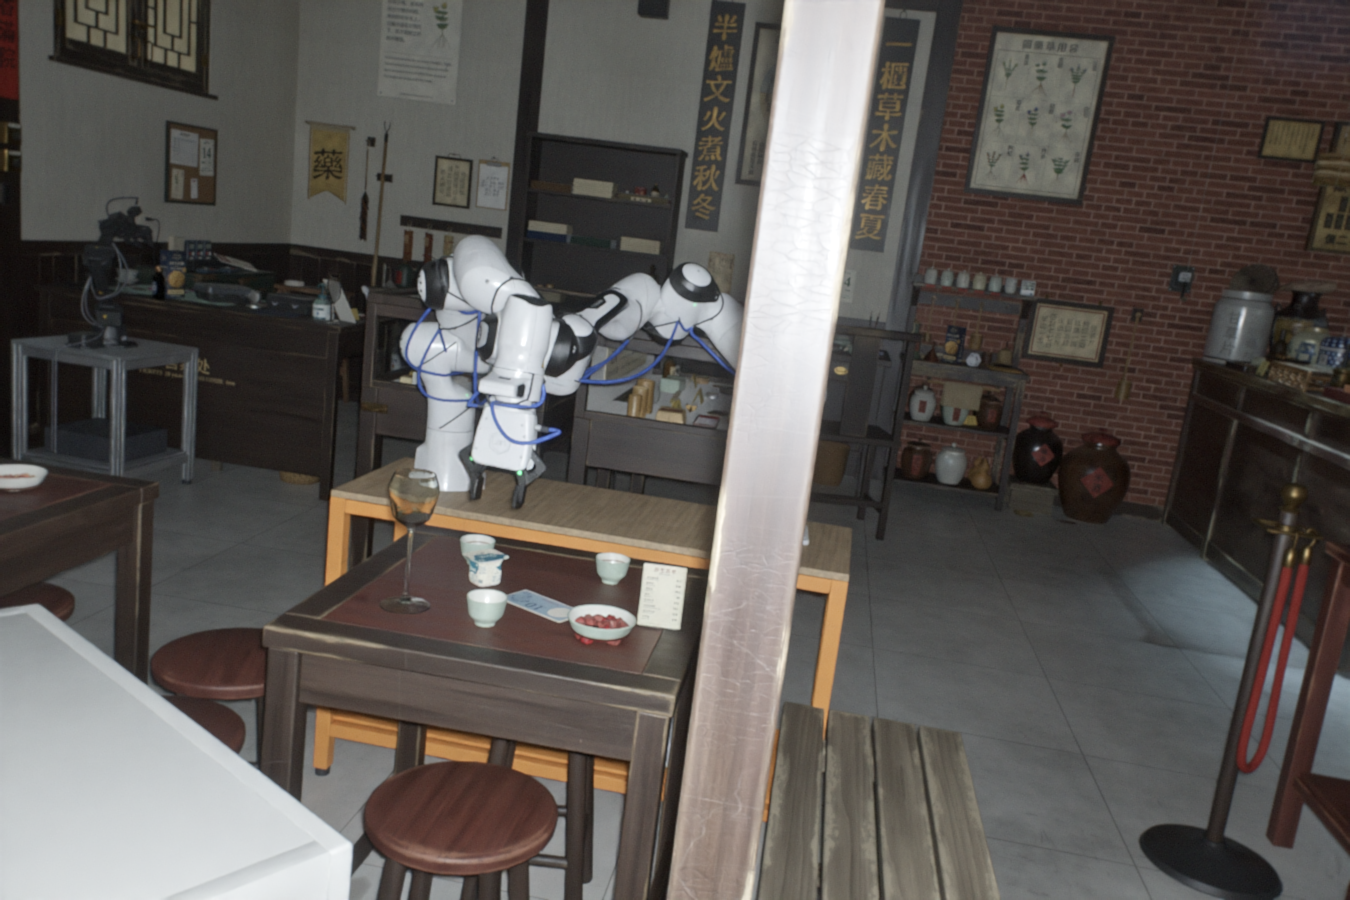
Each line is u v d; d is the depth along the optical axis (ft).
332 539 8.333
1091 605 15.748
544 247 22.547
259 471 17.375
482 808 5.740
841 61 2.248
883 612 14.296
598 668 5.360
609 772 8.389
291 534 14.500
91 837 3.407
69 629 4.847
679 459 10.566
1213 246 20.837
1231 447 18.818
